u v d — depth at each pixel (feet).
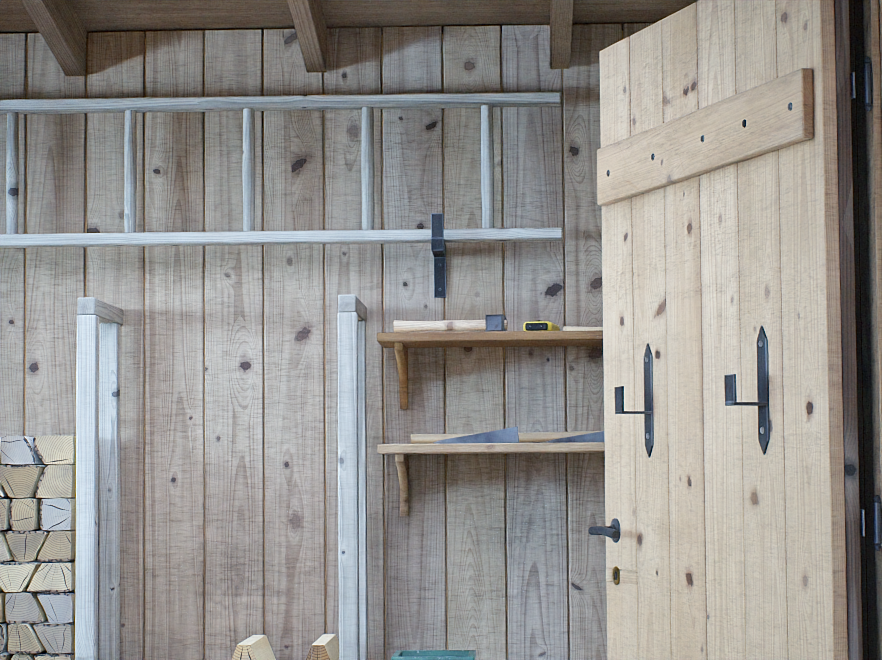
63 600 15.551
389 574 16.604
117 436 16.480
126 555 16.700
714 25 11.666
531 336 15.900
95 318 15.675
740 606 11.255
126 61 16.974
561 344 16.430
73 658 15.640
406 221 16.791
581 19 16.806
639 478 12.584
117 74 16.970
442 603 16.572
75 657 15.502
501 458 16.631
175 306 16.820
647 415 12.450
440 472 16.644
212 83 16.928
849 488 10.352
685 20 12.039
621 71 12.938
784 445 10.802
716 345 11.585
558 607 16.537
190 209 16.869
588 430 16.623
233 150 16.884
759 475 11.060
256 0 16.415
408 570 16.600
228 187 16.865
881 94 10.470
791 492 10.712
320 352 16.749
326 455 16.694
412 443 16.364
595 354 16.663
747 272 11.229
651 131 12.320
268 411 16.733
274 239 16.472
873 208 10.471
